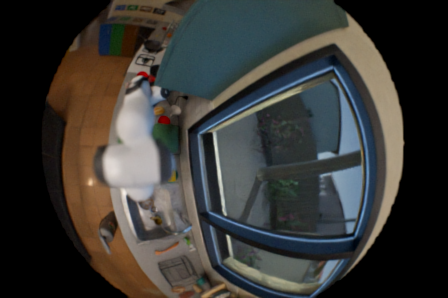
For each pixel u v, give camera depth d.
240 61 0.321
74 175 0.503
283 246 0.248
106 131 1.039
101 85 0.949
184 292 0.342
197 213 0.710
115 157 0.150
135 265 0.590
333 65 0.177
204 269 0.673
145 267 0.352
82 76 0.571
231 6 0.117
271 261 1.836
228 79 0.419
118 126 0.165
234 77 0.409
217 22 0.166
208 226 0.695
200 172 0.785
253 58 0.306
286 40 0.209
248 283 0.330
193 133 0.820
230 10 0.130
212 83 0.434
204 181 0.787
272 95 0.408
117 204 0.478
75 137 0.604
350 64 0.101
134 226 0.512
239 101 0.446
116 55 1.066
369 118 0.093
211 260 0.587
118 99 0.623
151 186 0.263
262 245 0.298
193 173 0.746
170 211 0.803
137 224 0.614
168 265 0.497
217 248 0.668
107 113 1.065
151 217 0.715
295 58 0.242
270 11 0.118
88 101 0.784
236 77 0.410
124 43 0.904
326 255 0.101
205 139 0.937
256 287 0.268
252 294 0.208
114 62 1.078
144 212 0.708
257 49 0.265
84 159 0.704
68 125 0.481
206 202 0.749
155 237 0.585
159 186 0.750
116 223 0.681
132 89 0.241
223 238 0.784
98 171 0.120
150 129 0.229
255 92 0.385
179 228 0.734
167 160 0.226
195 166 0.770
